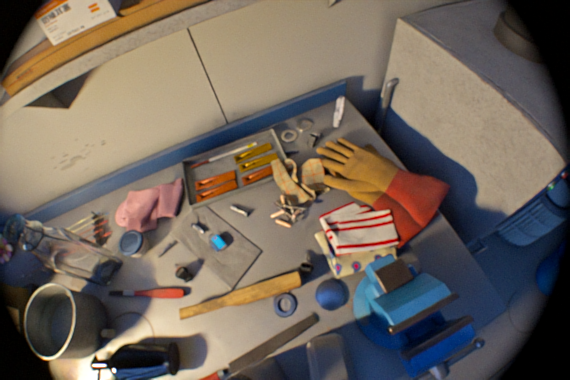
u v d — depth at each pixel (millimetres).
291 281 543
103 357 541
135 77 583
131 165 754
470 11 655
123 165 777
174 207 707
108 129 660
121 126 670
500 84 494
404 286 427
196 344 538
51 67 387
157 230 697
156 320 574
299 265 596
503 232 1299
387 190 615
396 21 724
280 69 722
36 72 379
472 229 716
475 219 690
